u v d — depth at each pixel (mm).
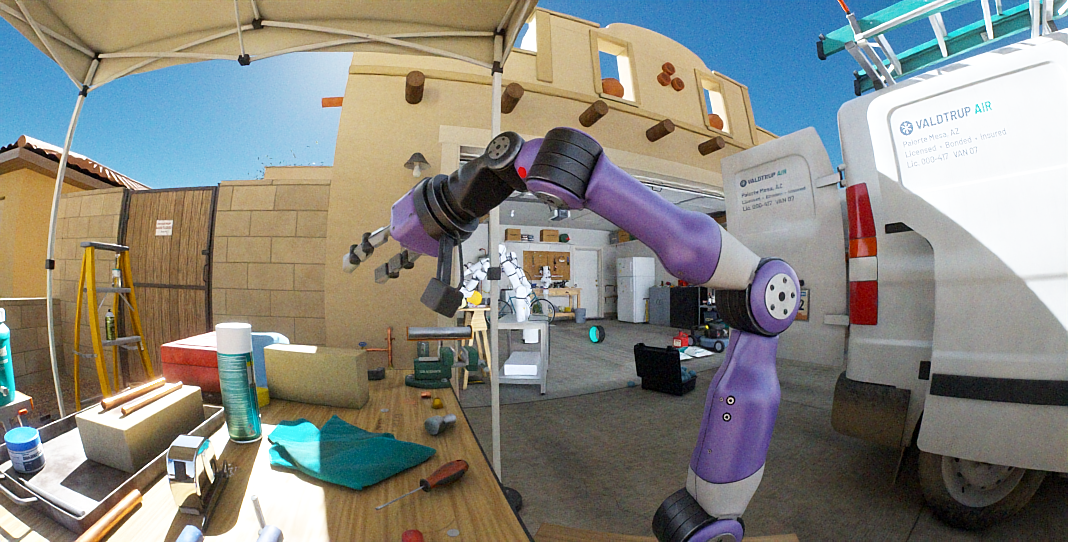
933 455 561
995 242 382
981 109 380
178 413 333
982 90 357
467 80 2766
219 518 210
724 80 3999
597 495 1379
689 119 3649
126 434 204
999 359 336
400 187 2578
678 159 3525
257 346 673
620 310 8837
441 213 292
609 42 3360
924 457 598
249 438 391
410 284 2567
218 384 551
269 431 449
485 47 1459
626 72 3457
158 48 884
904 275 815
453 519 308
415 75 2356
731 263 235
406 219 301
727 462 227
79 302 901
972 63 422
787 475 1225
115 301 1221
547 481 1533
